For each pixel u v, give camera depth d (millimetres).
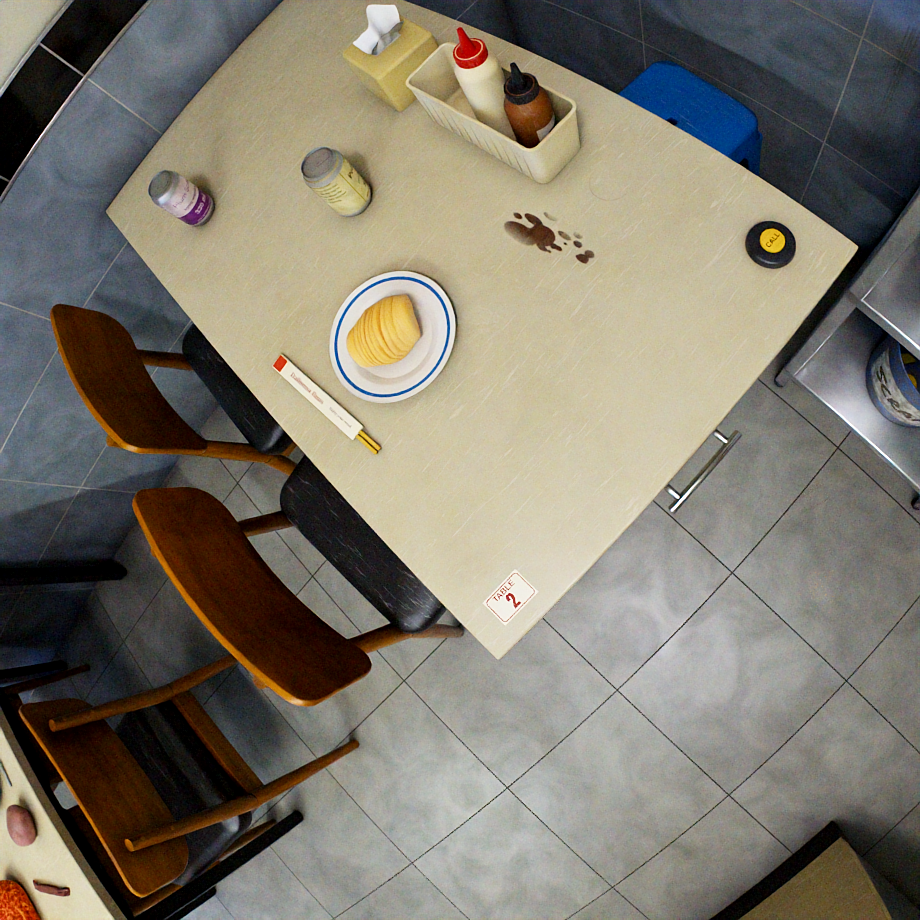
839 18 721
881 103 808
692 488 707
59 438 1377
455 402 752
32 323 1105
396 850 1429
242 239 913
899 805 1050
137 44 865
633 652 1322
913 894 987
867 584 1167
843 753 1122
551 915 1272
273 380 849
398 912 1398
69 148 914
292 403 832
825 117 956
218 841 1108
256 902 1543
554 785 1330
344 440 796
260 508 1703
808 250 633
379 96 853
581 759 1320
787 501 1256
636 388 682
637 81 1035
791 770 1157
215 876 1143
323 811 1513
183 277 947
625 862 1242
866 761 1100
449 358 763
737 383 644
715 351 657
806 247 634
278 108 939
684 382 664
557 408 709
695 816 1210
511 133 752
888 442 1075
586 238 725
